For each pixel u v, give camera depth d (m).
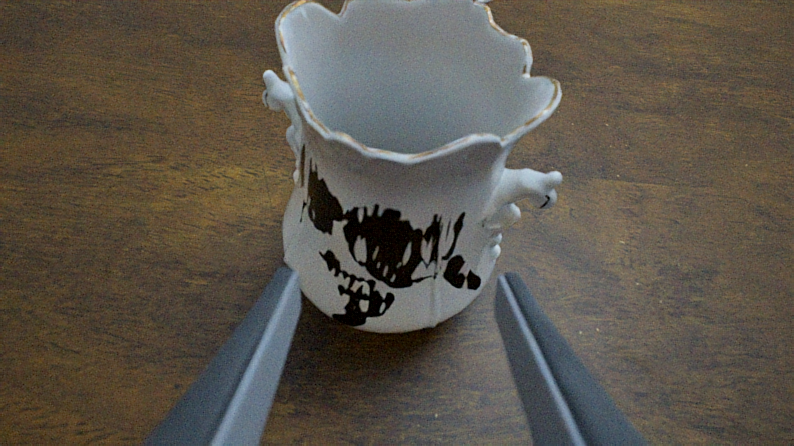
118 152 0.256
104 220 0.229
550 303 0.222
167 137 0.266
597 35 0.368
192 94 0.289
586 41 0.362
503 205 0.155
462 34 0.159
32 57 0.297
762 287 0.238
